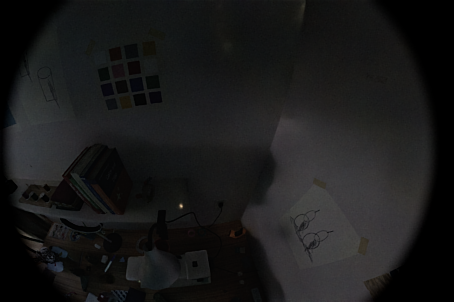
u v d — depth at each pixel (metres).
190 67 0.318
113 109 0.324
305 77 0.327
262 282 0.578
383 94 0.138
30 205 0.252
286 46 0.321
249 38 0.296
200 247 0.738
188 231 0.814
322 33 0.230
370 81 0.157
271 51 0.326
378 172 0.159
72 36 0.174
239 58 0.327
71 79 0.235
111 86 0.288
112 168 0.354
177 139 0.442
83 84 0.257
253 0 0.232
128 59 0.263
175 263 0.272
